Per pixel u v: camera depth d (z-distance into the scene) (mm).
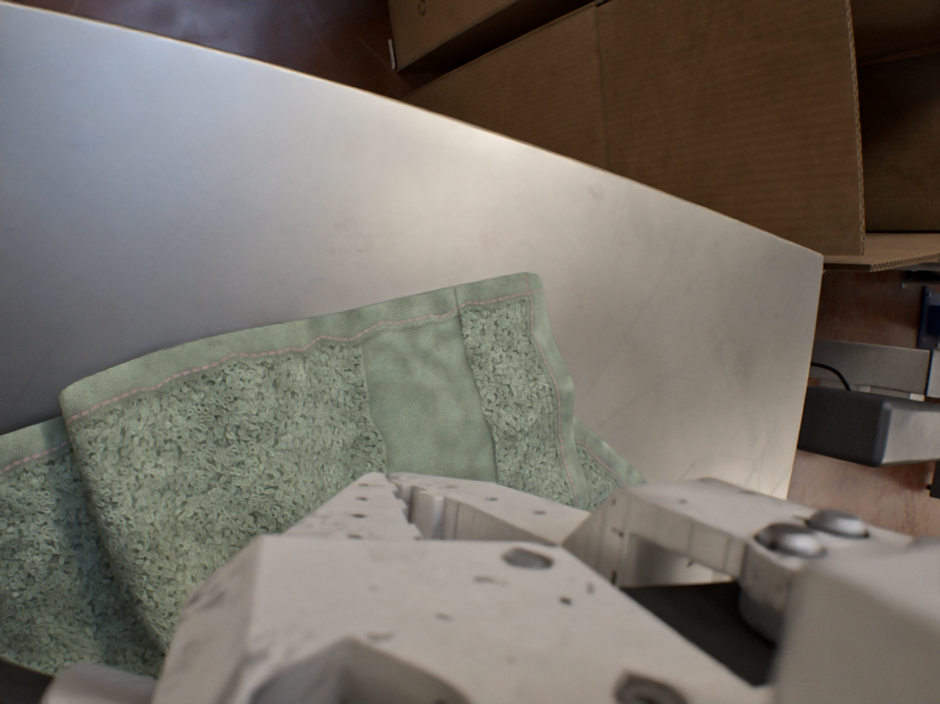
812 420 580
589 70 617
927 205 797
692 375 311
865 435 532
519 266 249
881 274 2027
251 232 194
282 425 185
